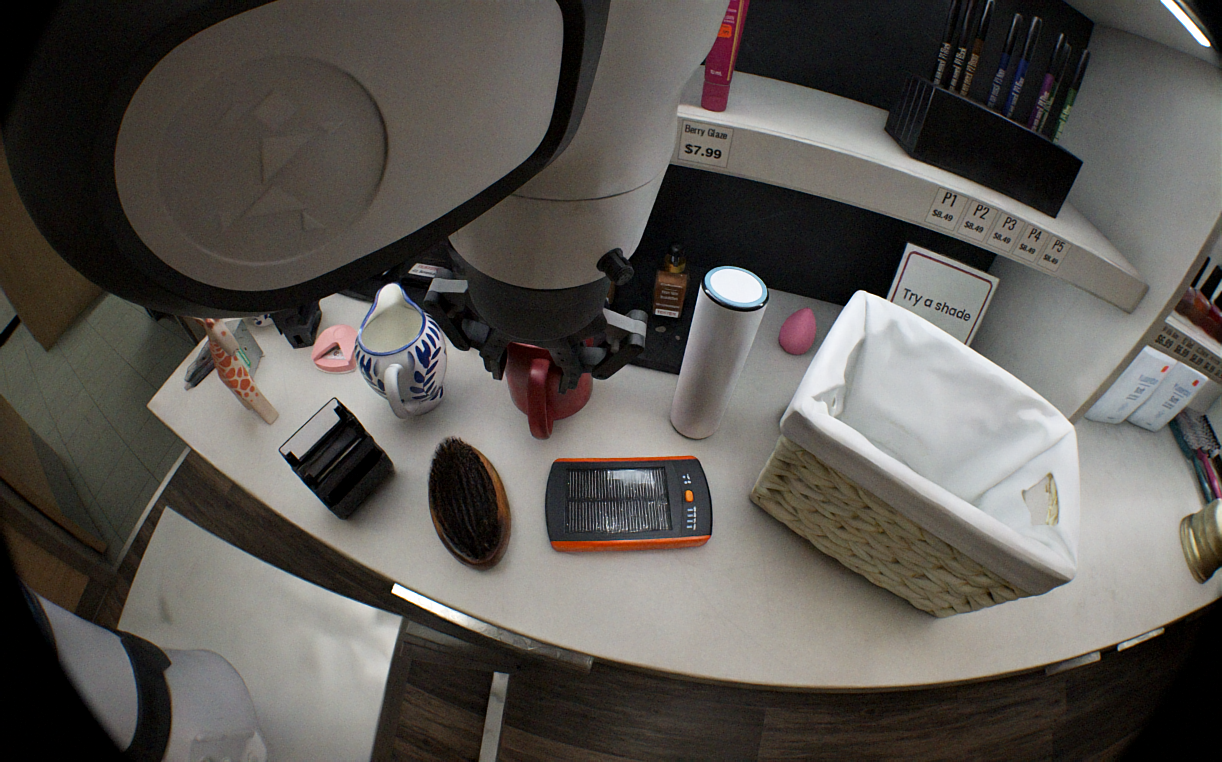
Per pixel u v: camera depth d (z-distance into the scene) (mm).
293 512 279
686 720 759
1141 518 265
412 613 893
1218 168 87
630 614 262
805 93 333
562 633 249
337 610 297
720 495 335
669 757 688
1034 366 321
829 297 525
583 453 357
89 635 84
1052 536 170
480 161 66
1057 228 199
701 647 246
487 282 173
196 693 151
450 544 270
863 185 220
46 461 618
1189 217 126
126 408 1106
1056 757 417
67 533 498
